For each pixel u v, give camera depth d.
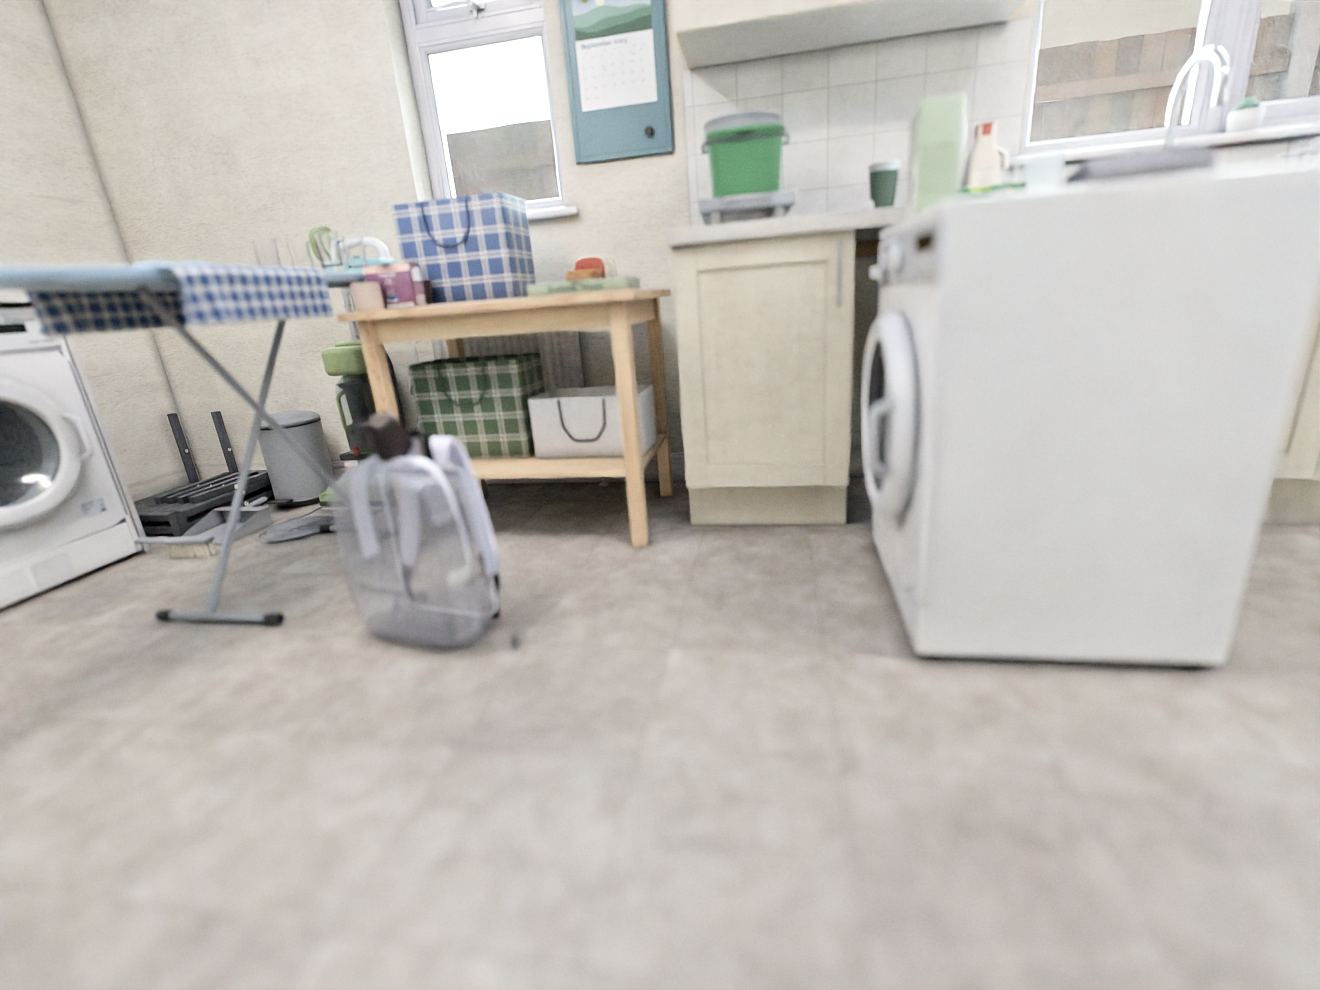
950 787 0.900
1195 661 1.094
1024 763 0.933
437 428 2.042
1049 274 0.937
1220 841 0.785
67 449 1.877
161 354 2.767
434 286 2.028
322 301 1.684
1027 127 2.010
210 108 2.362
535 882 0.802
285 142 2.352
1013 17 1.830
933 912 0.725
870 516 1.954
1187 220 0.884
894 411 1.135
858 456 2.341
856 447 2.332
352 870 0.841
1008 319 0.968
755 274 1.666
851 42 1.898
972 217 0.931
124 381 2.620
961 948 0.684
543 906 0.769
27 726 1.215
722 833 0.853
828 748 0.994
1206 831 0.800
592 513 2.183
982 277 0.955
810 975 0.669
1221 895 0.719
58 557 1.880
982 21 1.817
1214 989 0.628
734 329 1.723
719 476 1.866
